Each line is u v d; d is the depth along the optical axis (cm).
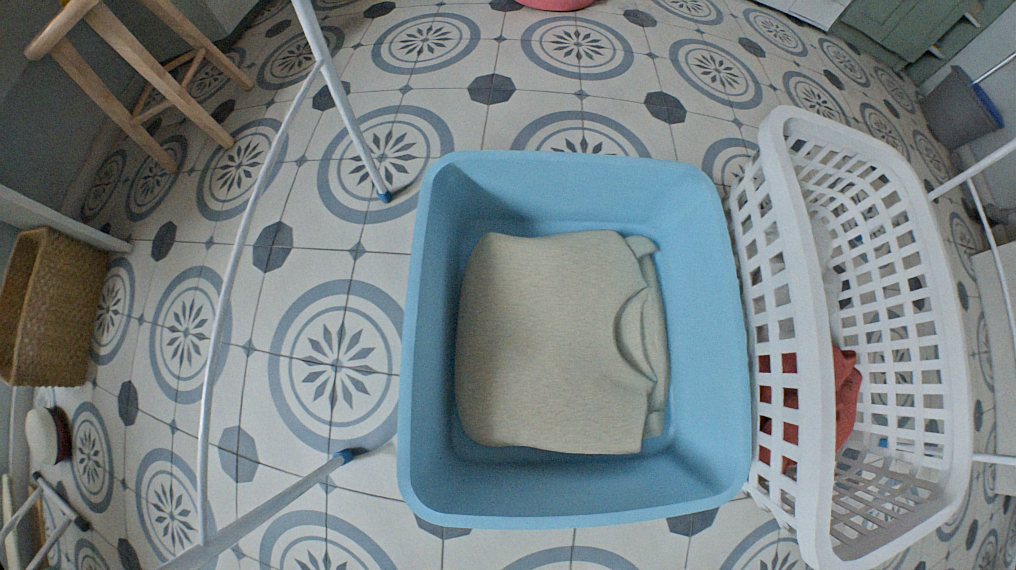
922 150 69.6
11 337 28.4
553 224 53.6
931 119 74.6
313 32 22.0
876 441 41.4
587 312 44.6
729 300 34.4
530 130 60.1
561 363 42.0
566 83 64.6
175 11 36.9
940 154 70.9
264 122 61.8
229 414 42.4
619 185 43.5
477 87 63.9
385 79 64.9
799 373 25.7
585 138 59.8
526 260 43.9
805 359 24.0
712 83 67.5
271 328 47.5
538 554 38.3
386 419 44.1
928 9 52.1
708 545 37.9
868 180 38.0
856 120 69.4
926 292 29.2
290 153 58.6
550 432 37.7
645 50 70.0
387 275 50.8
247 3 69.4
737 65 71.1
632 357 45.9
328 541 37.3
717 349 36.0
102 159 61.0
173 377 43.4
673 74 67.5
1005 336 40.5
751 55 73.6
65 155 46.7
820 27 83.8
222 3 60.0
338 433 43.0
